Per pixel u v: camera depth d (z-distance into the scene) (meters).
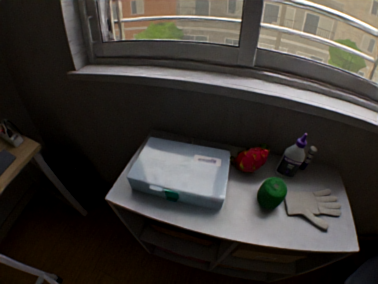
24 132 1.035
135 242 0.999
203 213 0.431
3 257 0.377
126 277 0.817
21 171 1.034
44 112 0.932
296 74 0.542
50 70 0.673
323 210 0.401
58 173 0.955
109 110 0.725
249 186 0.495
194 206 0.447
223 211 0.435
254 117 0.546
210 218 0.420
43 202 1.130
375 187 0.541
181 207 0.444
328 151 0.528
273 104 0.472
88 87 0.673
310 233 0.366
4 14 0.496
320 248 0.329
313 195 0.444
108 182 1.248
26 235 0.879
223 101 0.544
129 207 0.436
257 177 0.520
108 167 1.079
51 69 0.667
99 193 1.217
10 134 0.621
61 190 0.857
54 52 0.596
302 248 0.338
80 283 0.732
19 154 0.592
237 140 0.627
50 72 0.682
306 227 0.381
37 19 0.497
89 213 1.124
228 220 0.415
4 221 0.832
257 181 0.508
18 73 0.771
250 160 0.484
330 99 0.469
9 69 0.778
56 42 0.559
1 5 0.458
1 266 0.619
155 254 0.916
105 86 0.643
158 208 0.439
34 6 0.455
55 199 1.171
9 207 0.900
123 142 0.843
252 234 0.383
